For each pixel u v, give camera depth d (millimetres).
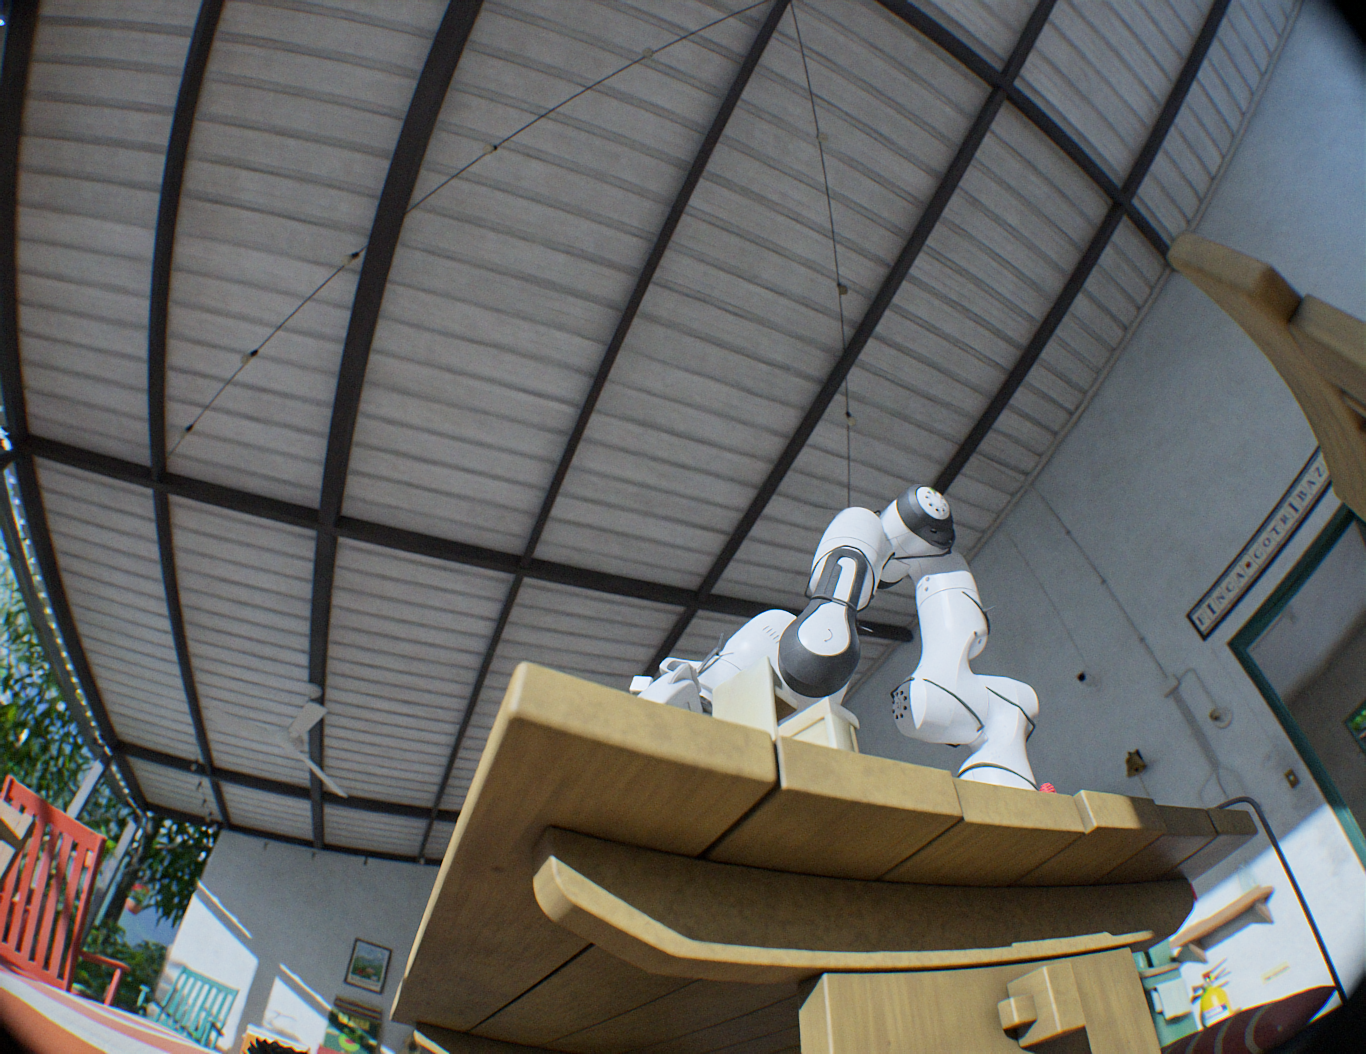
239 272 2357
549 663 4415
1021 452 3938
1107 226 2857
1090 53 2257
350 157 2188
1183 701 2354
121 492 2856
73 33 1384
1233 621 2228
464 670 4274
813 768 354
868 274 2973
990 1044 315
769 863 392
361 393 2886
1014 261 3025
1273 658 3251
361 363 2677
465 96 2145
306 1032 4044
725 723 353
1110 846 422
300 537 3337
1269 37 2065
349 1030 4252
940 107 2444
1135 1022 345
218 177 2063
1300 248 2117
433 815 5406
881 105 2422
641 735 323
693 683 736
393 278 2599
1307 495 1954
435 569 3660
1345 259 1814
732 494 3709
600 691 336
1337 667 3264
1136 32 2156
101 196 1905
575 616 4128
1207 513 2569
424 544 3417
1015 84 2376
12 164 1572
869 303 3076
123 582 3241
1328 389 227
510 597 3764
